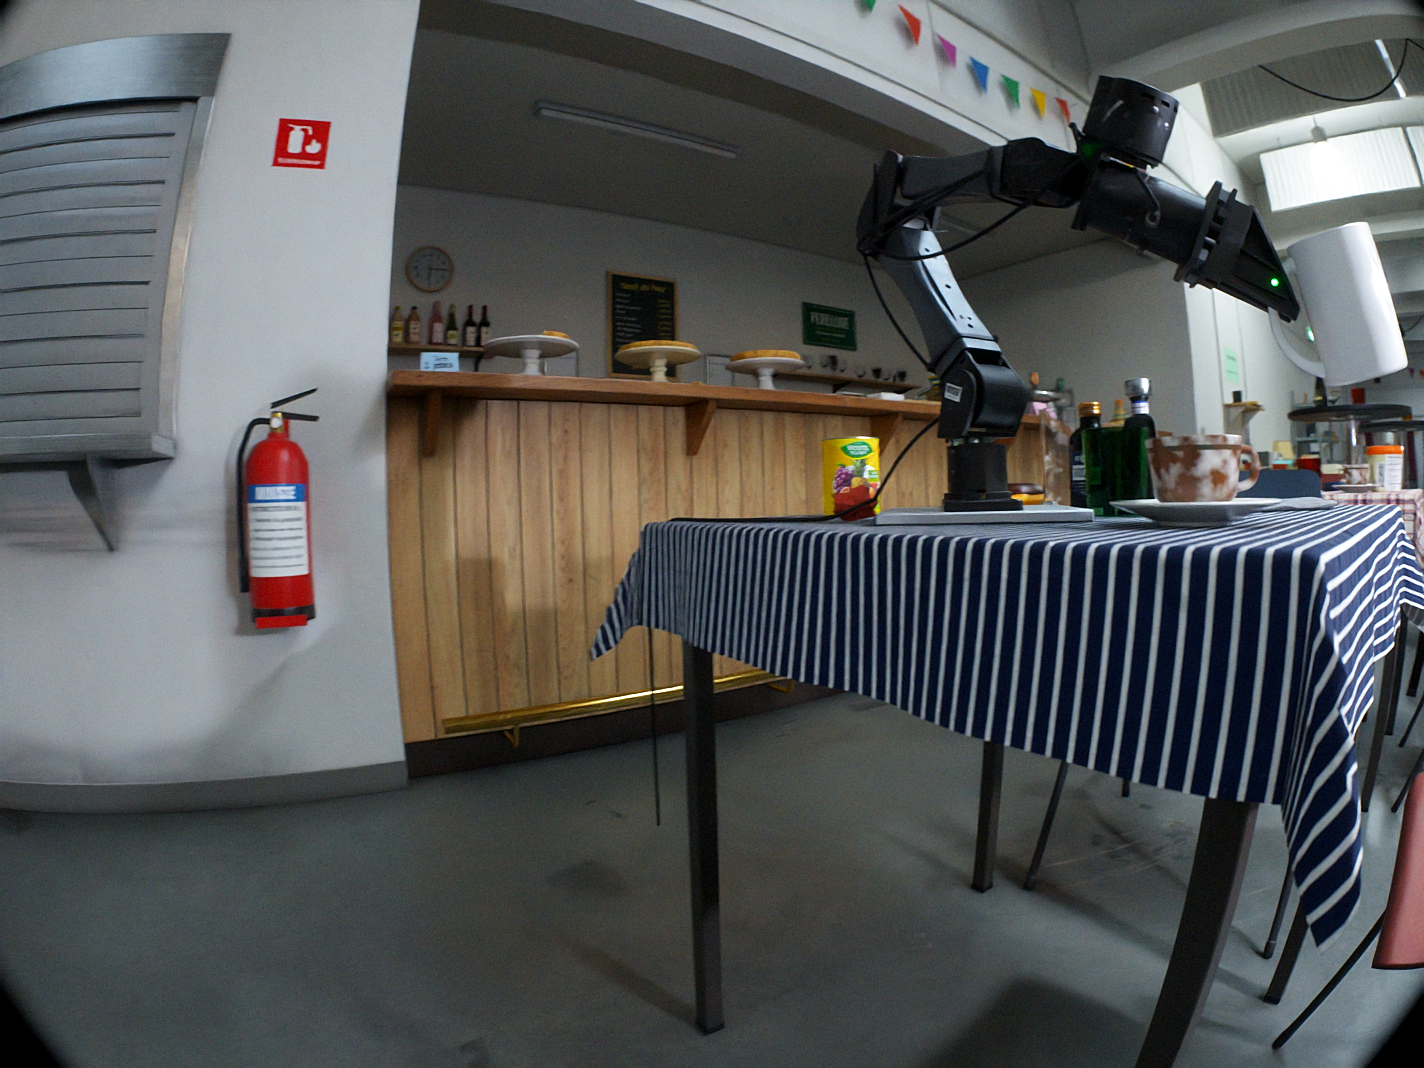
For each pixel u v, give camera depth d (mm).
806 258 5659
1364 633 332
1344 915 186
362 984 886
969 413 652
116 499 1331
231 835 1309
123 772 1301
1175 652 312
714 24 2245
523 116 3314
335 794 1598
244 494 1511
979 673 420
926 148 3759
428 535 1811
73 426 1314
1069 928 1000
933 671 456
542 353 1991
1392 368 369
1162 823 1304
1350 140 4224
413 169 3769
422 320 4051
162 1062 548
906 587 488
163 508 1399
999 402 649
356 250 1650
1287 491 1178
